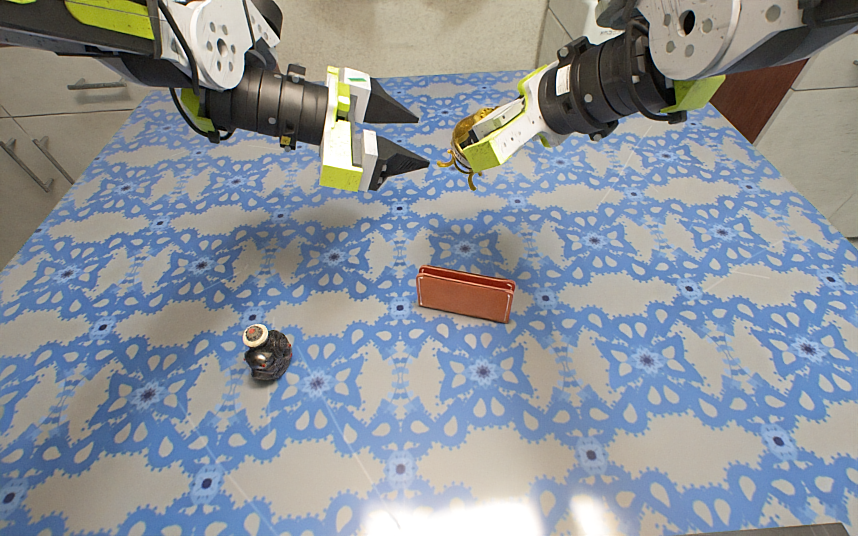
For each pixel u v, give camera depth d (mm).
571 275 534
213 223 618
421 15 1249
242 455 399
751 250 554
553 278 532
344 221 613
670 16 215
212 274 552
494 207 624
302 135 371
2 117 980
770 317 485
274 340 423
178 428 418
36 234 613
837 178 1307
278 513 366
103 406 435
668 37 219
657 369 446
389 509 366
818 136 1173
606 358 456
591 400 425
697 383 434
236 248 583
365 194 653
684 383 435
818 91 1061
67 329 501
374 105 431
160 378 455
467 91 865
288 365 459
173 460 398
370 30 1271
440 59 1355
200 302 522
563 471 382
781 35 194
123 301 526
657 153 703
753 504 361
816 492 365
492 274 539
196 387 447
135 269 562
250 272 552
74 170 1101
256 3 344
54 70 903
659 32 224
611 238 575
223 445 406
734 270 532
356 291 527
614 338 472
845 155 1235
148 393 444
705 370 443
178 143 764
